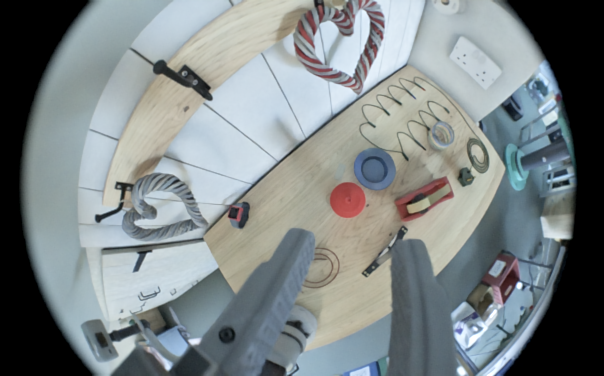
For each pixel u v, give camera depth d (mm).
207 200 352
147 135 123
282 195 413
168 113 126
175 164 206
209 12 74
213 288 1263
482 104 208
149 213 152
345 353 816
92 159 79
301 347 233
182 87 116
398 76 372
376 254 324
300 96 274
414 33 235
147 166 150
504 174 621
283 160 453
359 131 384
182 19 63
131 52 52
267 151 363
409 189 325
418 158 328
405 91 359
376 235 332
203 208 366
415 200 276
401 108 358
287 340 230
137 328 130
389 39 233
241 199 448
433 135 289
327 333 310
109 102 66
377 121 373
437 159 310
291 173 417
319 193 387
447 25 133
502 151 642
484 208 237
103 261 154
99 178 100
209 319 1223
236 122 233
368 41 152
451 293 671
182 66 98
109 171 102
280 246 53
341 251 349
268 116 270
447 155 301
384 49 262
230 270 422
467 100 255
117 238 181
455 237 262
